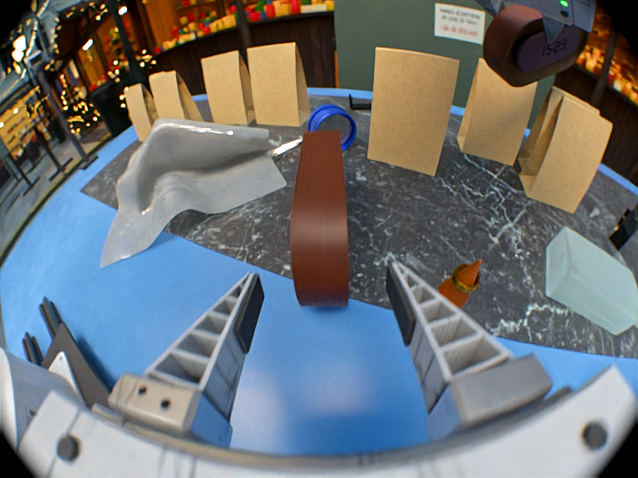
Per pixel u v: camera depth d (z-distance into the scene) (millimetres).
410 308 70
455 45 394
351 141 306
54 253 260
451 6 321
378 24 431
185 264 221
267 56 307
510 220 215
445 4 323
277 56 303
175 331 177
